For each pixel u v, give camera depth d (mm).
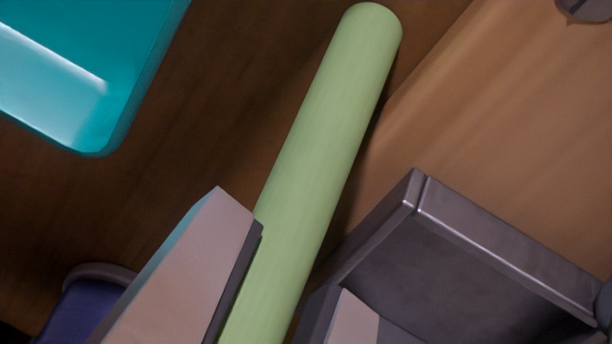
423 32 185
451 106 179
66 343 252
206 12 198
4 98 202
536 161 181
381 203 198
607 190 181
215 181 232
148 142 229
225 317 139
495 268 190
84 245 265
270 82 205
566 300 190
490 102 175
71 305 261
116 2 198
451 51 172
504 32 165
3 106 201
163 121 223
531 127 176
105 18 201
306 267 149
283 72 202
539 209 189
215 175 230
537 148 179
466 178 189
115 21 201
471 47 169
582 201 184
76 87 210
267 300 142
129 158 235
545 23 161
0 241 276
